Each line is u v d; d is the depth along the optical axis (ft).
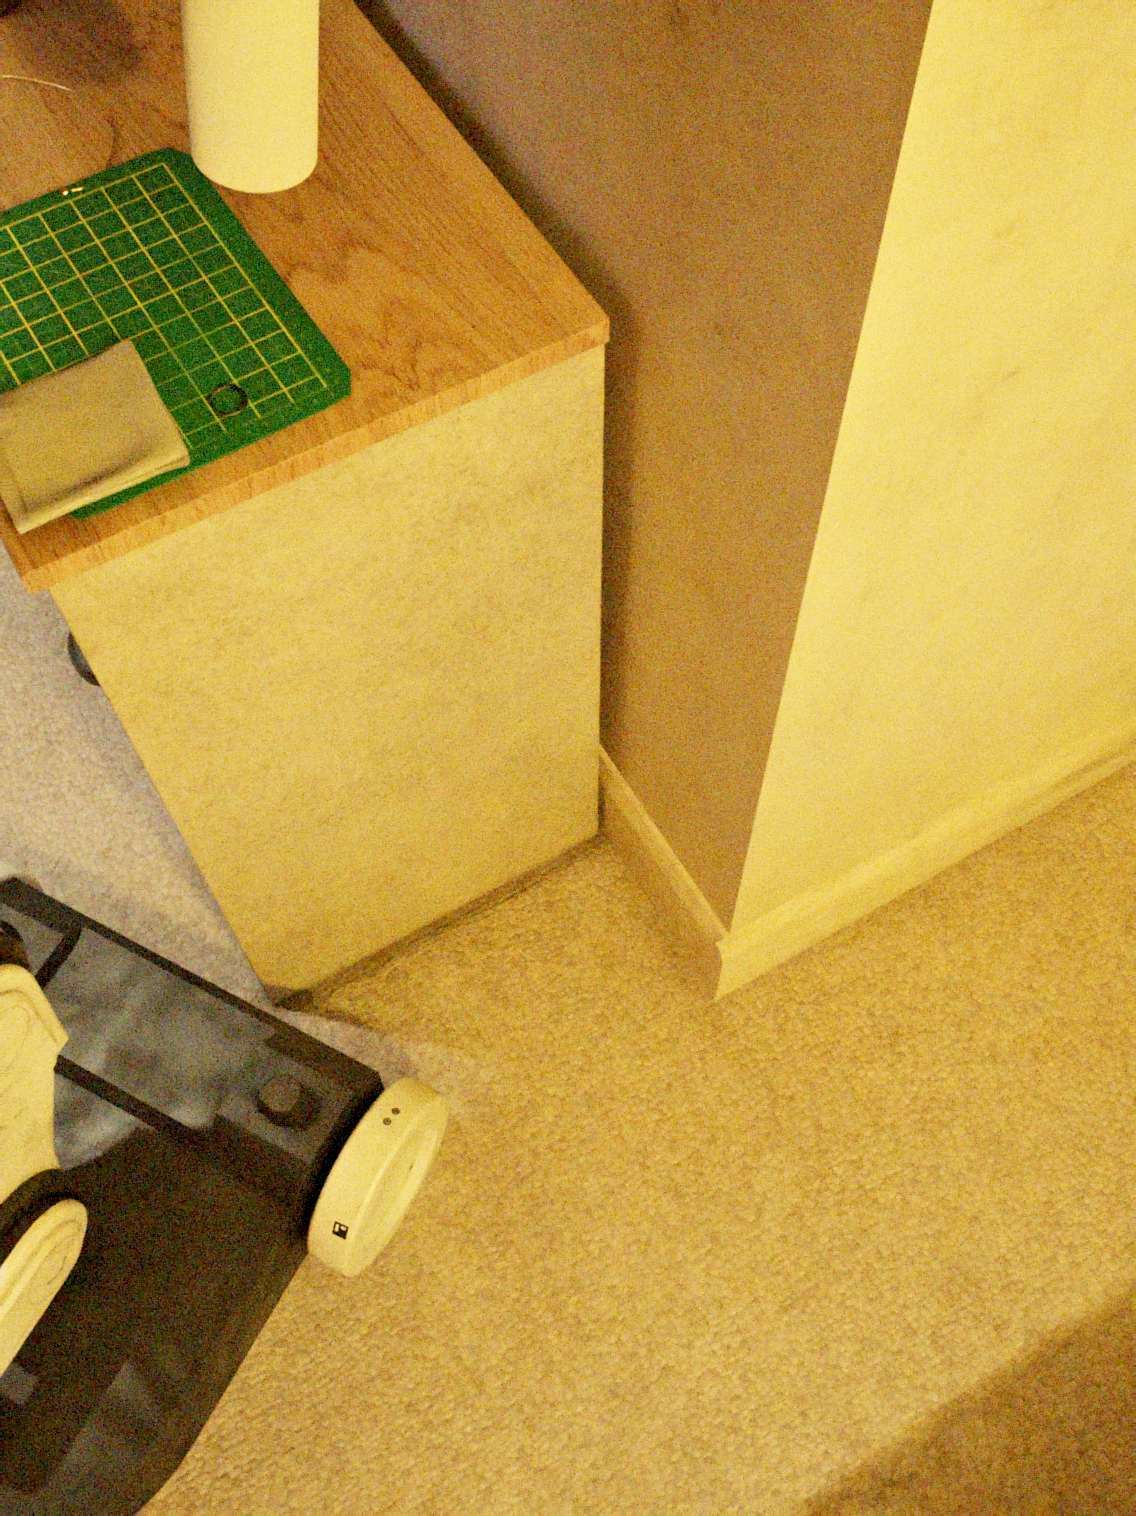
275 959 5.325
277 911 5.043
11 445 3.301
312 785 4.516
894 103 2.352
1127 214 2.900
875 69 2.355
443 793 5.001
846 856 5.269
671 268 3.302
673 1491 4.843
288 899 5.016
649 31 2.919
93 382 3.385
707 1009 5.621
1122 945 5.734
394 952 5.737
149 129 3.843
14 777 6.110
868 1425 4.933
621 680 5.033
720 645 4.078
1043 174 2.648
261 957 5.254
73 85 3.926
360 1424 4.943
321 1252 4.788
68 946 5.083
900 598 3.766
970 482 3.458
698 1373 5.012
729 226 2.990
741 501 3.533
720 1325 5.084
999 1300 5.118
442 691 4.483
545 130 3.559
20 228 3.663
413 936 5.767
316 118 2.841
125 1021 4.955
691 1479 4.859
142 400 3.318
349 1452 4.903
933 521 3.518
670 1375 5.010
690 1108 5.441
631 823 5.548
